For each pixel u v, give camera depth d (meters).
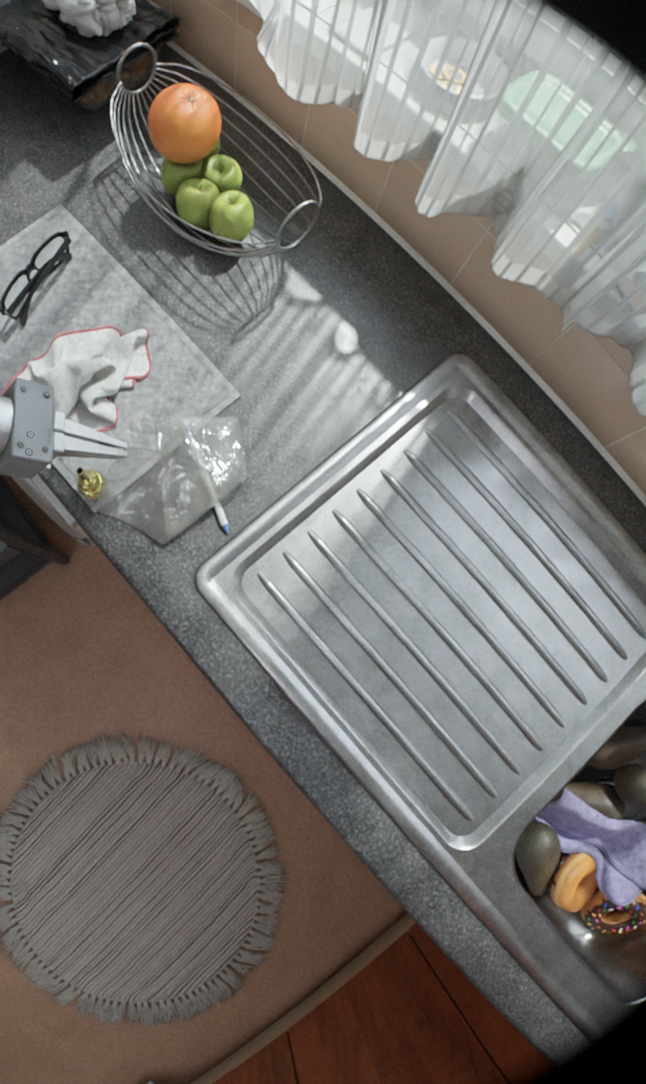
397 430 0.698
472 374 0.707
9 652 1.546
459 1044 0.881
